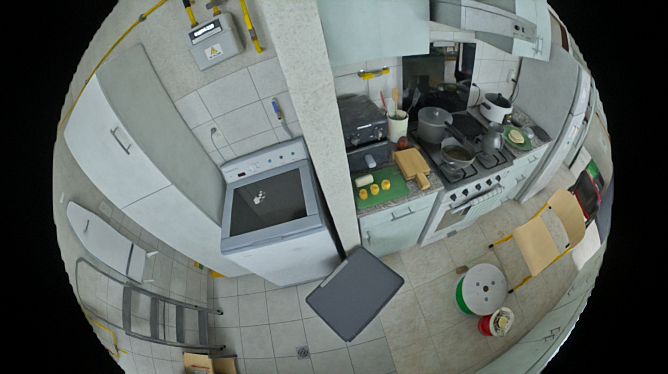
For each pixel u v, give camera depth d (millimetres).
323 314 877
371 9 517
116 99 421
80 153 408
